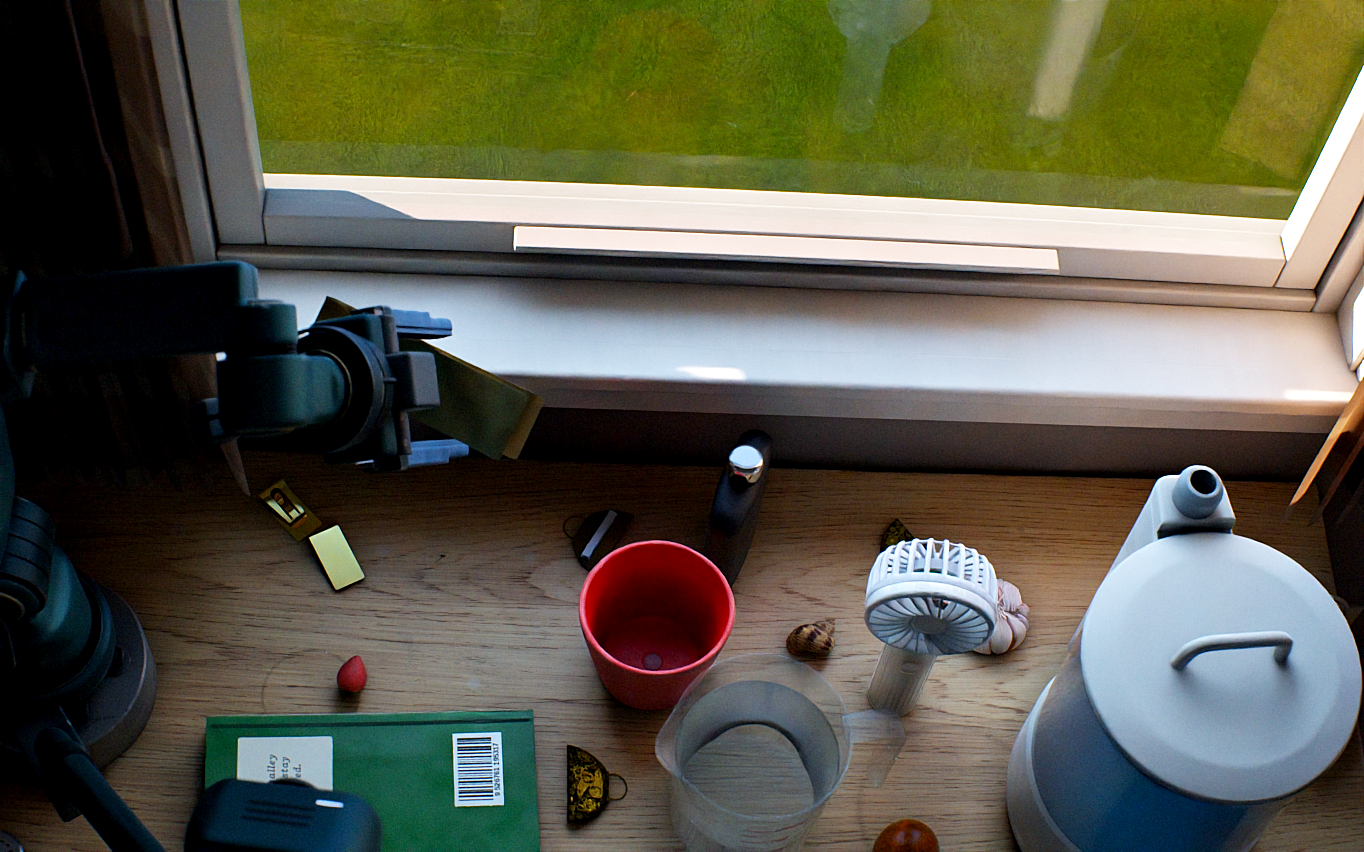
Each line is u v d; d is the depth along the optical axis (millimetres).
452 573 1463
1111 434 1522
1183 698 1167
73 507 1467
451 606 1448
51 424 1318
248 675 1403
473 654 1428
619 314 1422
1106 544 1520
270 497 1477
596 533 1481
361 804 905
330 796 903
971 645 1306
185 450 1503
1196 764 1144
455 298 1419
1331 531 1665
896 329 1434
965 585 1261
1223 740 1153
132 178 1090
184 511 1473
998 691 1443
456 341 1398
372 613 1440
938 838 1375
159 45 1216
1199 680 1174
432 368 1107
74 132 1053
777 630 1458
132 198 1106
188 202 1354
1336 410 1435
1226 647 1157
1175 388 1424
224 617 1427
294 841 856
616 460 1548
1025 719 1432
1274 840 1389
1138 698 1166
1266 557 1230
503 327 1408
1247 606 1206
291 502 1484
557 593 1461
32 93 1023
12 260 1170
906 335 1431
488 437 1190
